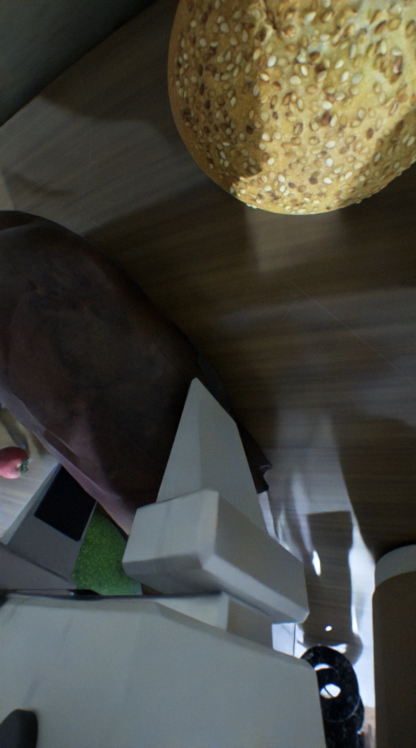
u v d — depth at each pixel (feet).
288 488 0.408
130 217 0.341
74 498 0.337
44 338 0.241
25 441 0.642
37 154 0.352
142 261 0.358
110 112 0.297
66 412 0.253
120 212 0.343
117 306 0.267
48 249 0.247
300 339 0.323
